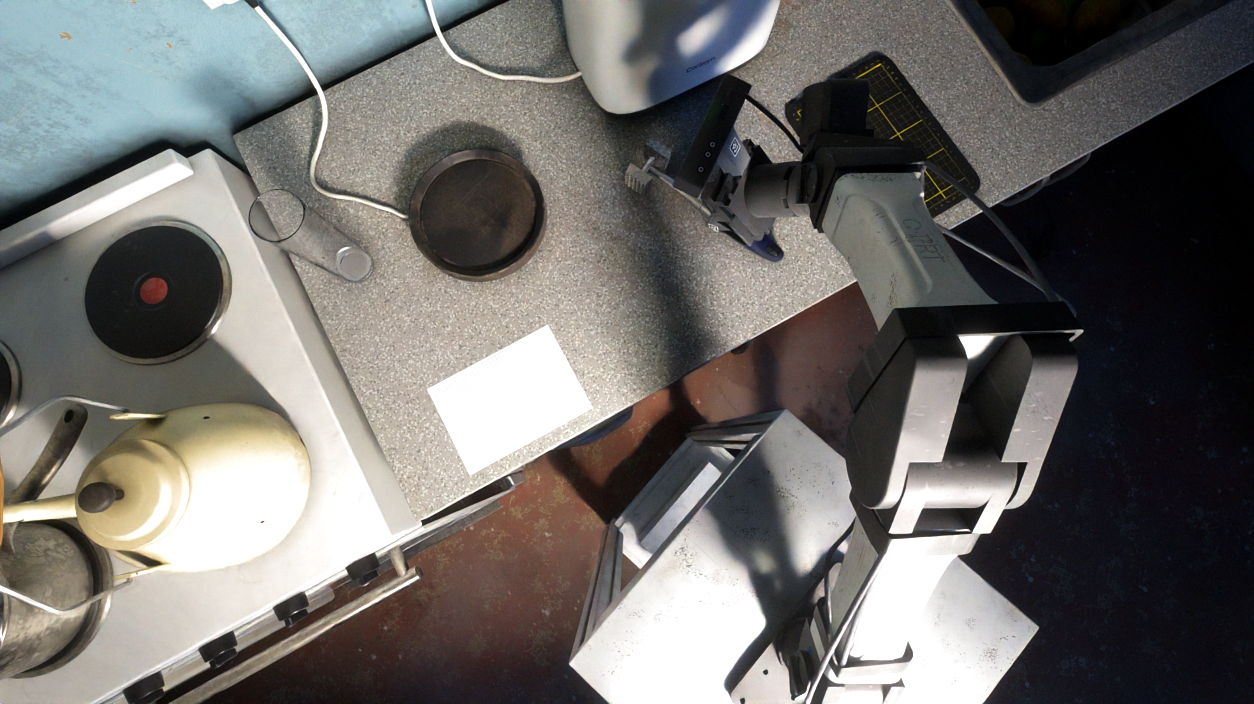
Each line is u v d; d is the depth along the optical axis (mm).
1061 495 1524
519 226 689
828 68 735
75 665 620
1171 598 1482
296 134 727
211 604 629
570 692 1459
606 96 681
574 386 674
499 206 693
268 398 663
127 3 544
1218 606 1478
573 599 1493
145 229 688
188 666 977
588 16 581
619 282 694
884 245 361
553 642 1478
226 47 631
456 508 925
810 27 744
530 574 1504
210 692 739
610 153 719
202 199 701
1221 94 1535
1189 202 1647
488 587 1500
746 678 580
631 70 630
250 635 1136
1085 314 1599
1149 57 734
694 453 1400
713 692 587
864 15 746
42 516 539
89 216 683
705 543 610
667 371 676
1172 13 741
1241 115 1518
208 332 671
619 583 902
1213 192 1651
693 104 729
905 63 735
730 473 622
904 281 334
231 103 698
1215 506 1517
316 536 639
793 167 534
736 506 616
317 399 663
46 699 615
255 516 559
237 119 723
